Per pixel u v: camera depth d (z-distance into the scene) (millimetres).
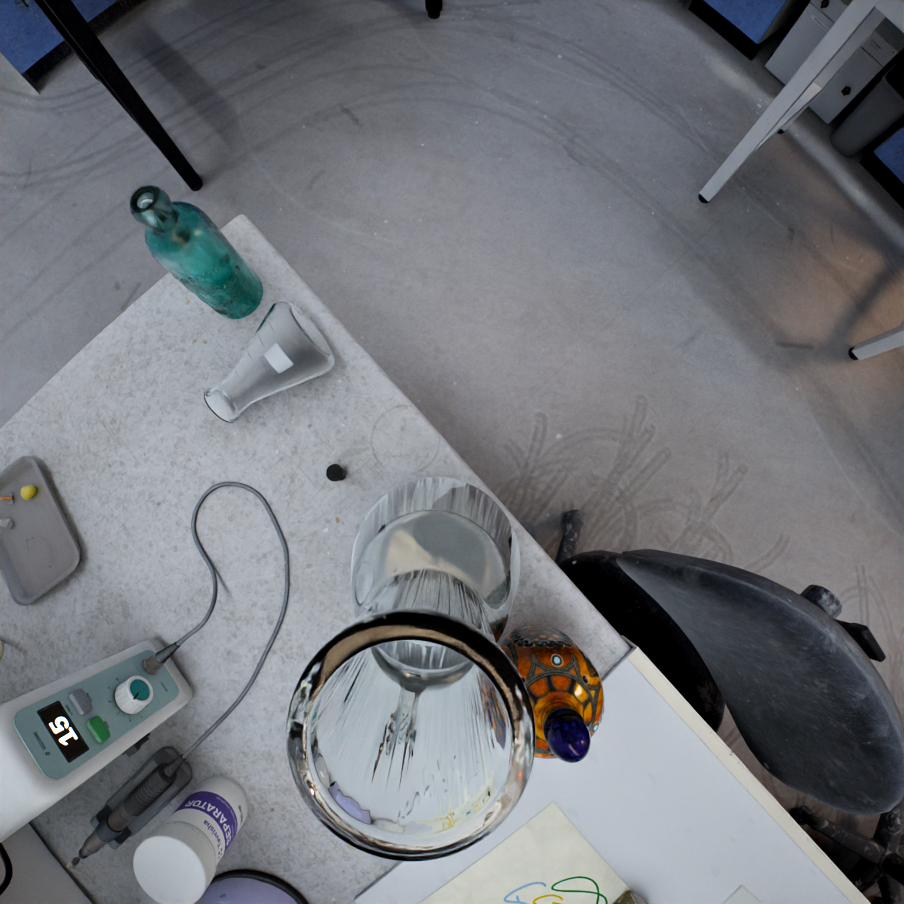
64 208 1402
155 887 292
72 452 442
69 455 442
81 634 415
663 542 1261
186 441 446
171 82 1481
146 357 458
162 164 1427
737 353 1348
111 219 1395
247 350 399
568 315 1358
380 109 1463
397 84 1480
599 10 1549
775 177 1448
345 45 1506
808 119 1493
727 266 1392
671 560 522
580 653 334
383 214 1401
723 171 1281
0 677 405
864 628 432
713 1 1421
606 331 1352
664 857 385
